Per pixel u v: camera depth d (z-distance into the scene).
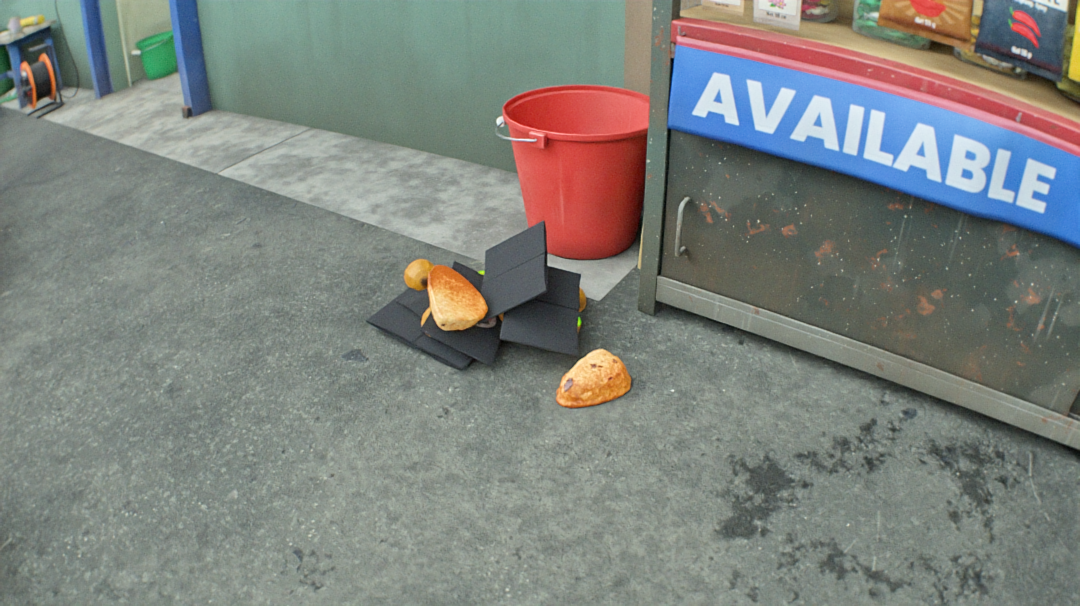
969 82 0.678
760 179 0.878
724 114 0.832
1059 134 0.592
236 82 2.017
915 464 0.794
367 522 0.757
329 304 1.132
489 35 1.407
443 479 0.816
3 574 0.620
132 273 1.242
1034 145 0.609
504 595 0.677
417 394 0.945
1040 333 0.719
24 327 1.086
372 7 1.546
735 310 0.994
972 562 0.651
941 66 0.732
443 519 0.764
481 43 1.429
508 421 0.899
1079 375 0.700
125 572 0.663
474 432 0.883
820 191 0.835
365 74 1.671
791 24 0.777
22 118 2.598
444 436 0.877
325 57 1.724
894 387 0.923
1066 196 0.608
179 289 1.185
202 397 0.934
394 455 0.848
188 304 1.141
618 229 1.203
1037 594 0.589
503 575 0.699
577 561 0.713
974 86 0.664
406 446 0.862
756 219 0.910
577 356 0.958
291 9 1.708
